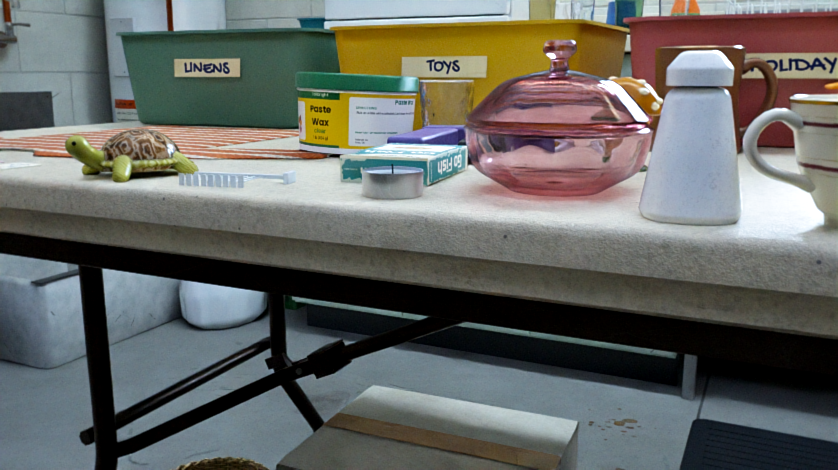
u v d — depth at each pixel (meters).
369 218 0.435
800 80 0.744
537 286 0.403
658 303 0.377
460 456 1.083
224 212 0.479
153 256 0.579
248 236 0.478
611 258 0.379
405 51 0.915
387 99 0.675
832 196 0.361
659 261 0.369
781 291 0.349
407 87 0.686
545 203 0.444
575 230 0.385
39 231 0.562
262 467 1.329
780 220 0.393
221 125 1.065
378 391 1.304
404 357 2.232
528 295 0.406
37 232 0.563
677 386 2.025
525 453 1.088
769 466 1.606
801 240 0.347
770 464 1.615
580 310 0.442
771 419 1.833
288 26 2.923
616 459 1.644
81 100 2.829
